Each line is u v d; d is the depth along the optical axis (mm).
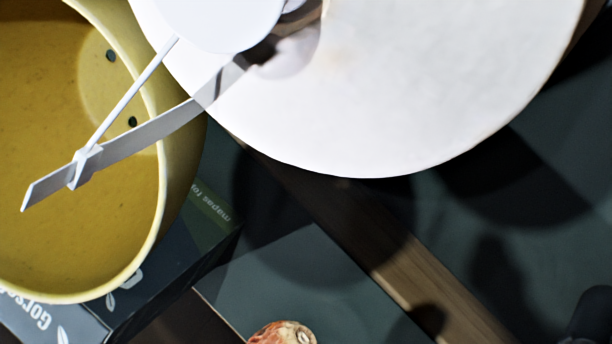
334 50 219
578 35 245
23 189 375
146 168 386
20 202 372
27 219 369
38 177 380
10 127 378
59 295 339
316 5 217
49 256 359
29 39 372
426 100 231
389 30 217
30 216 370
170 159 310
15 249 359
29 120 383
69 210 376
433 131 239
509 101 235
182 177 322
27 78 380
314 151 253
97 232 368
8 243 360
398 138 241
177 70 262
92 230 369
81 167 231
